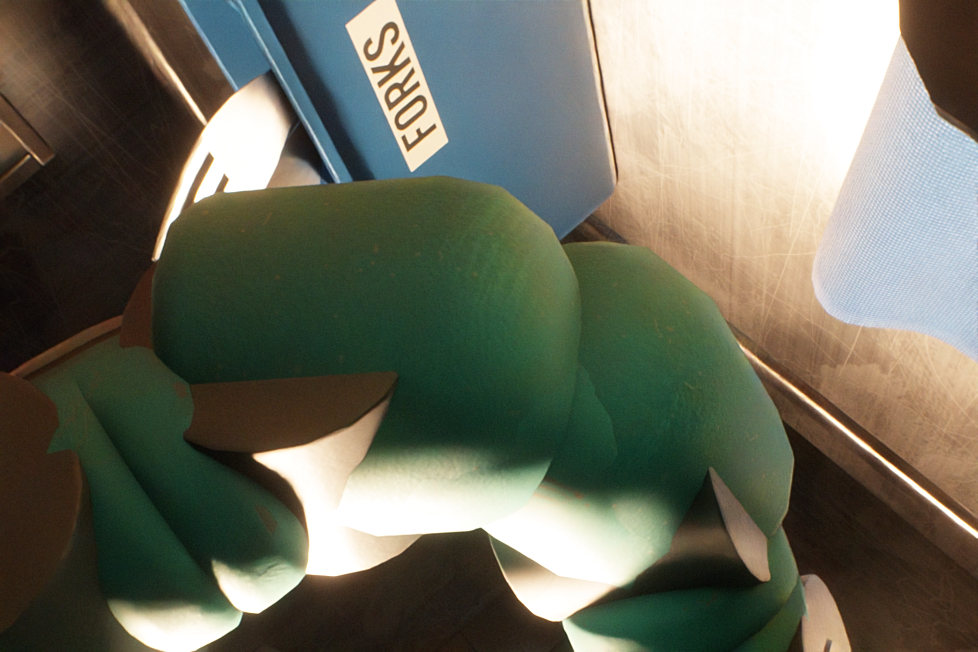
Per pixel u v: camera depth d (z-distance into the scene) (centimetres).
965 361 24.9
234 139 22.4
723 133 26.5
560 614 8.2
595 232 39.1
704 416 6.5
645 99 28.6
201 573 5.9
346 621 87.9
